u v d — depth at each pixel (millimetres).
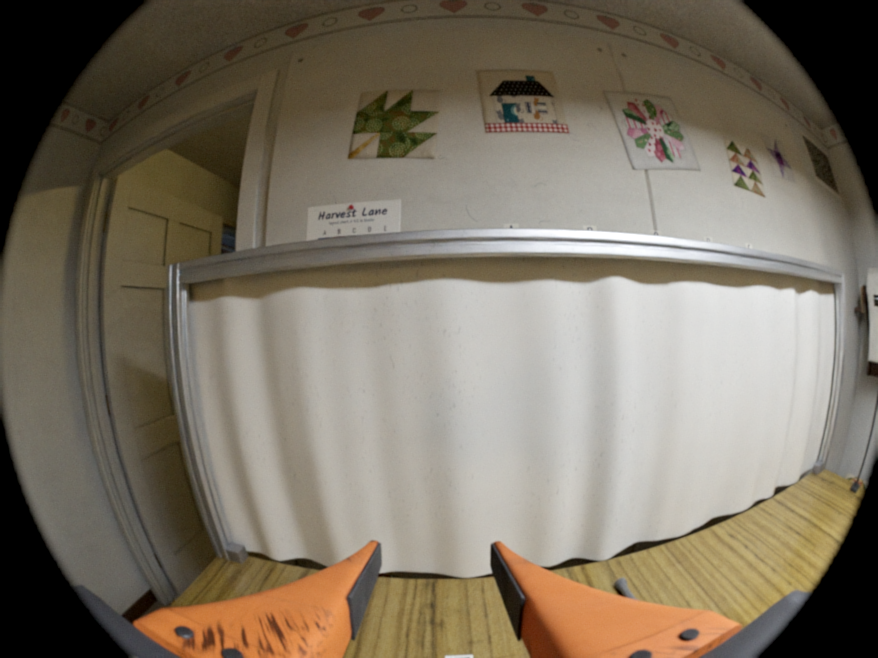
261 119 721
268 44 716
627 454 600
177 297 549
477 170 698
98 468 828
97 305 891
